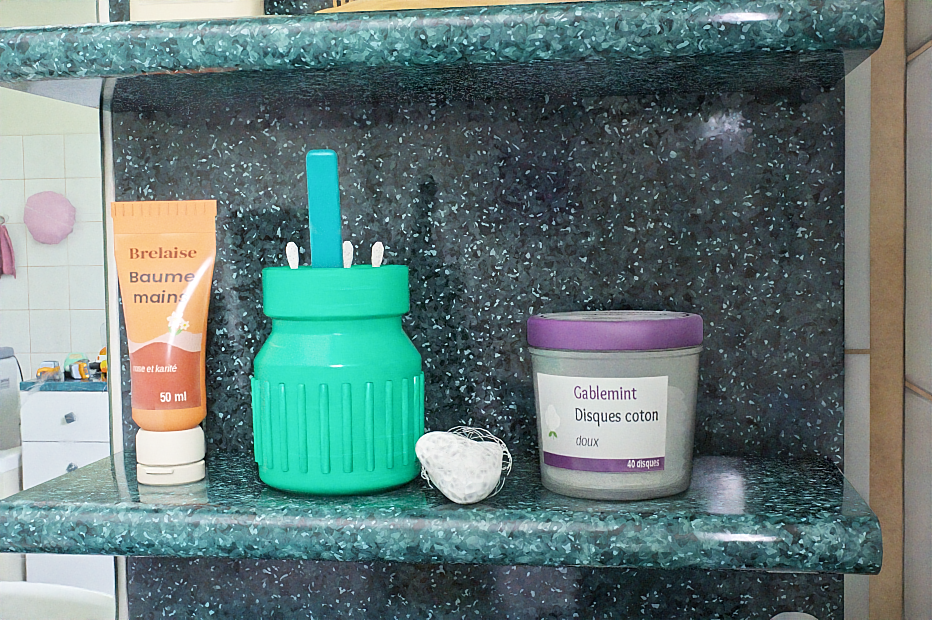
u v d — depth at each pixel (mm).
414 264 583
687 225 563
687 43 436
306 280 483
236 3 532
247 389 599
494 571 586
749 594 568
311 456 483
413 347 510
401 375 494
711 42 435
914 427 550
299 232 590
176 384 515
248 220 594
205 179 596
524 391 579
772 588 567
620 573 577
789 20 428
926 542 527
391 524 462
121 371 608
